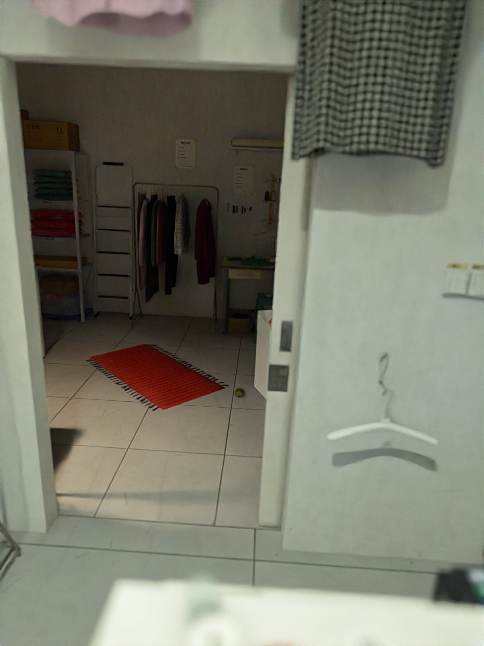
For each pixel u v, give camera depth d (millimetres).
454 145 1567
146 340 4654
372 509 2030
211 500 2416
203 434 3024
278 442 2099
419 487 1984
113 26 1466
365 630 590
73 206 5168
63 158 5016
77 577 1924
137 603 613
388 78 1317
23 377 1910
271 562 2045
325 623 598
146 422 3136
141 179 5045
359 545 2092
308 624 596
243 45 1505
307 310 1767
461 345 1782
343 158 1596
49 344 4428
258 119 4808
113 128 4899
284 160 1731
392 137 1381
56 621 1734
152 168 5005
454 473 1956
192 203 5099
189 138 4895
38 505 2105
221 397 3538
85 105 4843
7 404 1952
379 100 1334
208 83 4726
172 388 3638
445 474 1959
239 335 4929
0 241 1740
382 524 2051
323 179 1620
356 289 1734
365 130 1363
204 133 4874
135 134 4908
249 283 5345
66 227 4843
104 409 3279
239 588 1026
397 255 1688
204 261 4708
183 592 632
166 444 2894
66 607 1791
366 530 2065
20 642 1651
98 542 2110
